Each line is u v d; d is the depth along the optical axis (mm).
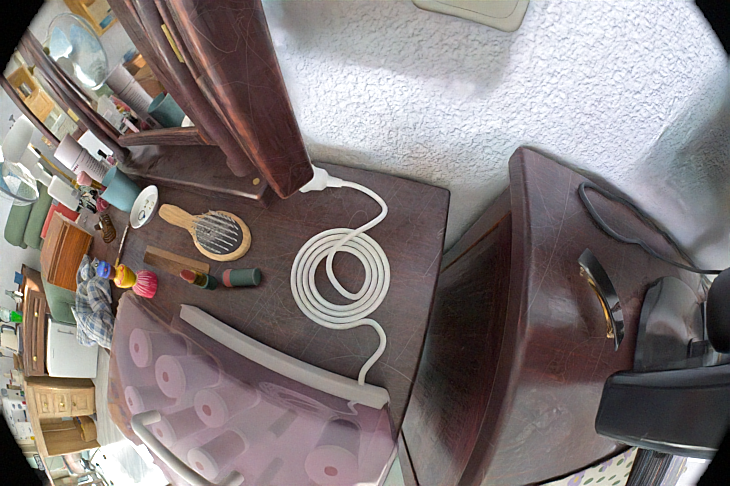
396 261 259
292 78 201
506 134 199
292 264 258
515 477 86
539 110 155
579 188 164
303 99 229
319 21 135
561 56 98
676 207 119
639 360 93
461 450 155
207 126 179
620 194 180
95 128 193
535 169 174
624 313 122
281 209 283
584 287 135
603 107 111
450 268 439
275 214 281
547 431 97
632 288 130
